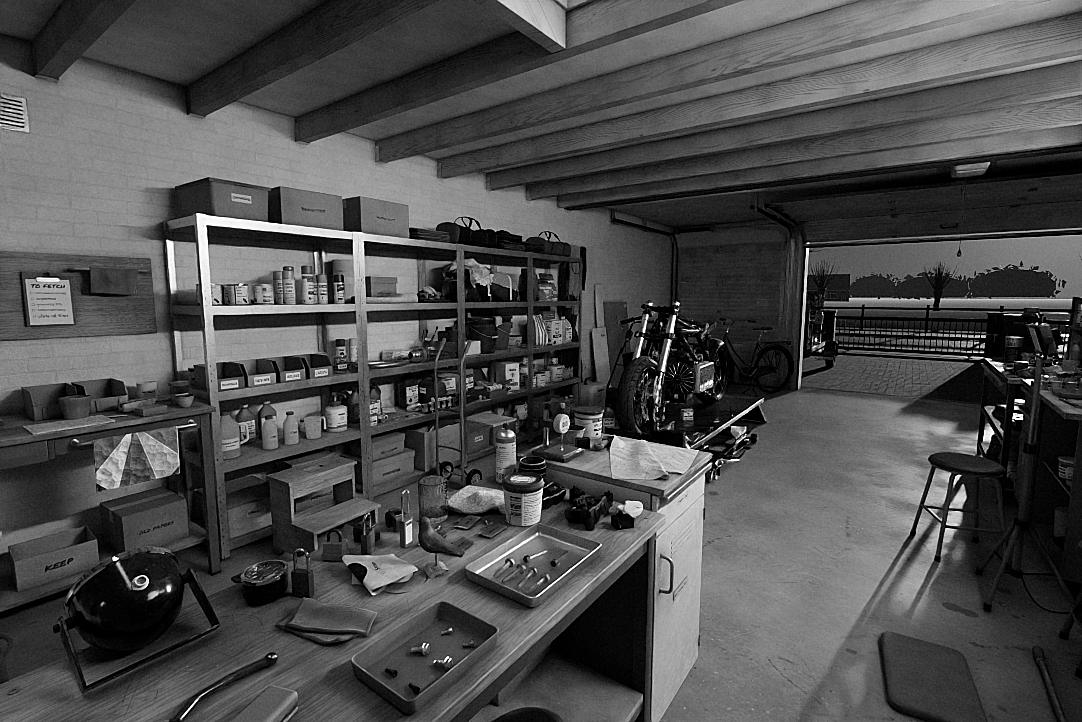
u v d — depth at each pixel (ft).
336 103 9.885
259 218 9.052
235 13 6.806
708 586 8.079
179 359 9.370
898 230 21.409
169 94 9.007
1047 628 7.064
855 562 8.811
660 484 4.816
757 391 24.603
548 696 4.605
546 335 16.594
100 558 7.729
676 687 5.543
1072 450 9.209
